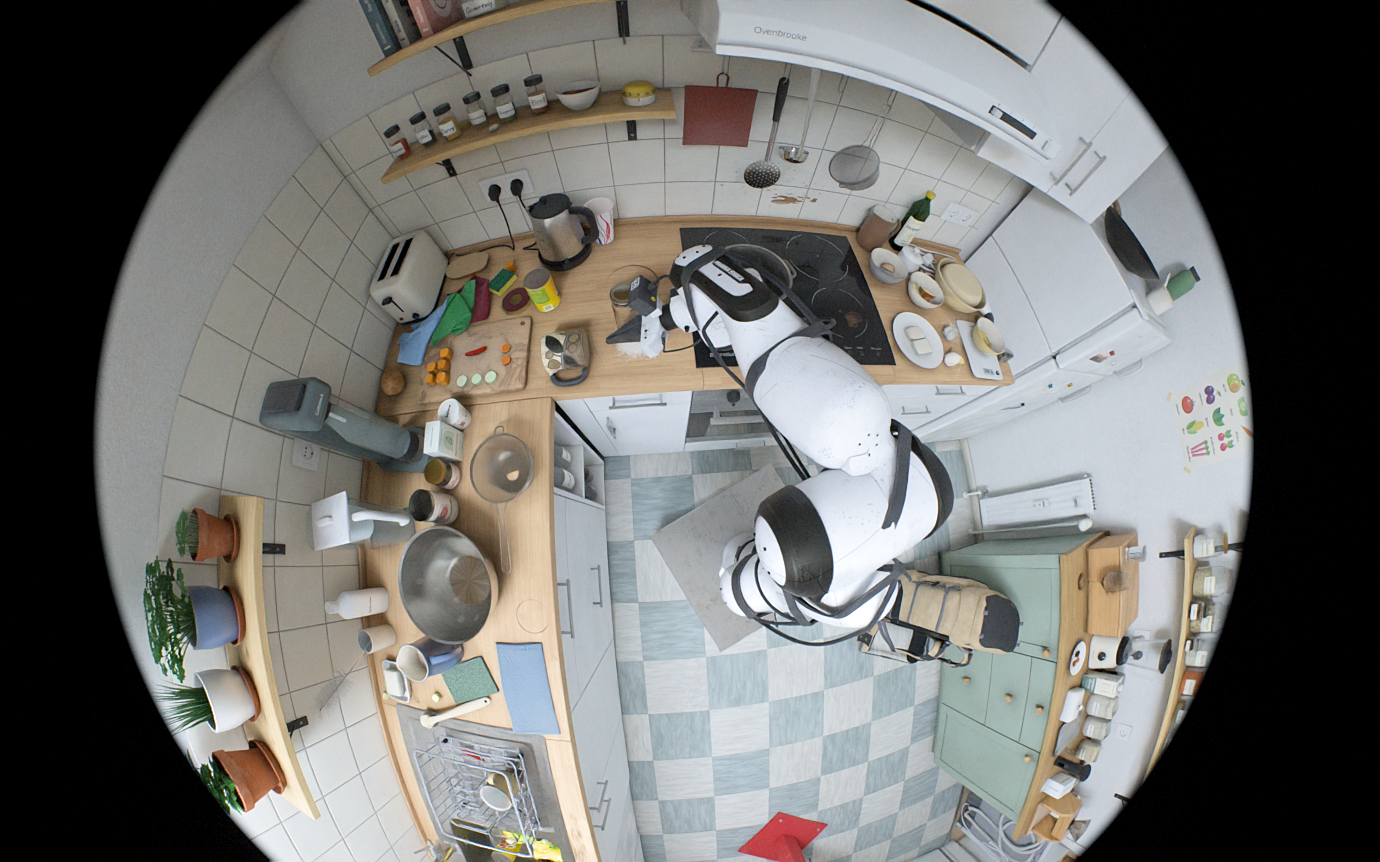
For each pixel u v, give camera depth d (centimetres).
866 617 29.5
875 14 16.1
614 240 95.1
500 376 81.2
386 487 75.2
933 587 116.2
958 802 106.2
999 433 141.7
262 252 34.0
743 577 53.9
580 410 99.3
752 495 95.5
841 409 25.8
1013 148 32.4
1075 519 89.5
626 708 138.8
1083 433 86.1
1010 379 85.5
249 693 19.2
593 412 101.5
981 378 85.1
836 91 51.1
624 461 170.4
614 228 96.6
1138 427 56.3
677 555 91.3
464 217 82.5
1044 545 93.8
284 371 47.0
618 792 94.0
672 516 163.8
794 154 66.2
